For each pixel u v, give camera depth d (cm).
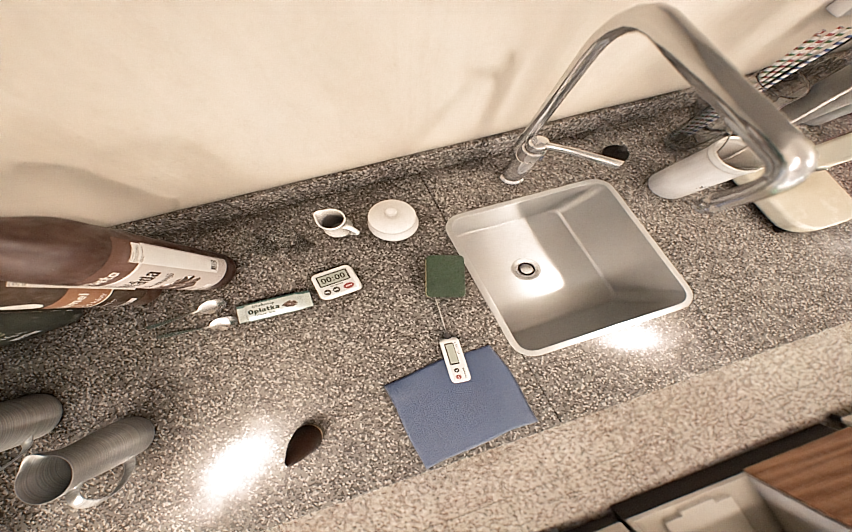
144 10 17.0
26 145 23.5
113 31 17.6
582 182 49.3
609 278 59.5
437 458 37.4
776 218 46.4
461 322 42.5
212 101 24.5
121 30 17.6
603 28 23.5
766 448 116.7
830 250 47.1
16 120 21.3
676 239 47.0
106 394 38.7
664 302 47.0
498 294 59.5
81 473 29.3
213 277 38.7
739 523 100.1
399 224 38.8
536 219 64.3
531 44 28.5
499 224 63.6
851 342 131.2
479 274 60.5
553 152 51.0
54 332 40.7
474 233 63.0
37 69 18.4
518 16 24.8
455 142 43.9
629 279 54.4
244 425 38.1
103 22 17.0
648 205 48.6
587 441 117.6
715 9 31.1
